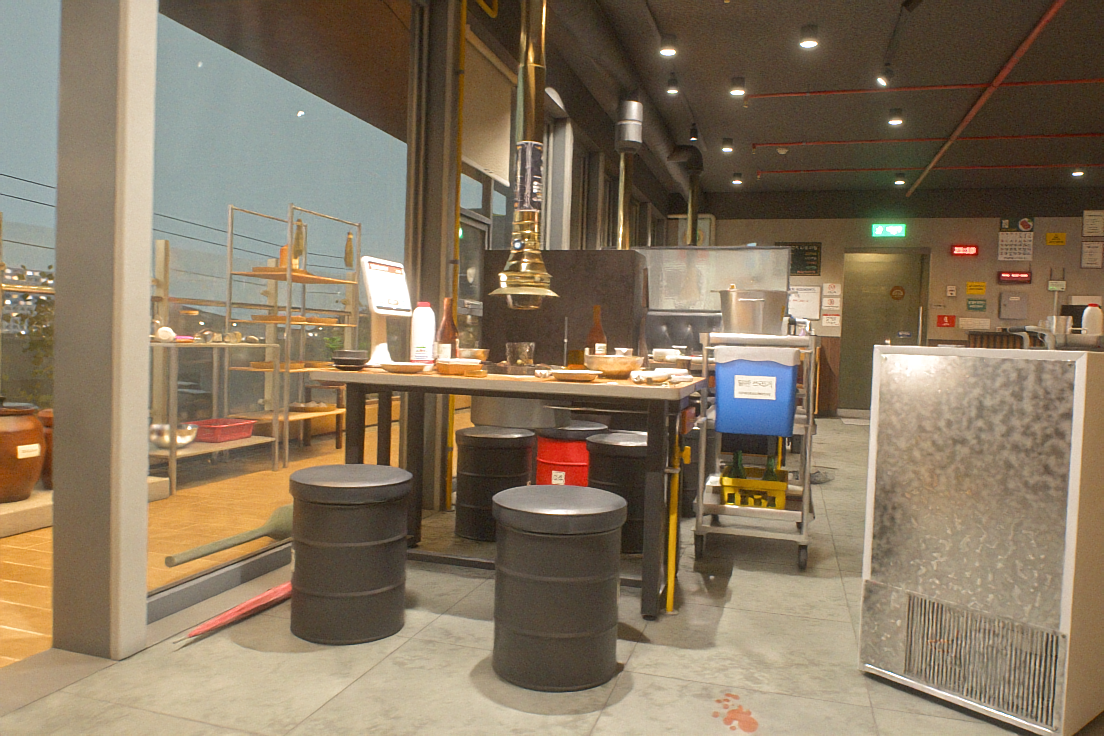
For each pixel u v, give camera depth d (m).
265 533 2.986
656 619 2.411
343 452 5.567
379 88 6.286
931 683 1.885
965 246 9.282
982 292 9.275
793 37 4.960
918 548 1.916
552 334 4.035
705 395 3.032
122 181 1.927
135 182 1.956
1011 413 1.751
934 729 1.752
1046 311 9.089
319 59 5.651
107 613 1.974
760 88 5.974
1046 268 9.078
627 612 2.466
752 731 1.720
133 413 1.982
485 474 3.262
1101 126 6.584
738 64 5.479
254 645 2.103
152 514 3.528
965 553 1.828
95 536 1.979
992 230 9.231
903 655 1.941
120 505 1.954
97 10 1.939
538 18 2.679
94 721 1.661
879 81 5.348
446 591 2.611
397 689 1.874
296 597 2.178
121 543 1.960
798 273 9.866
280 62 5.737
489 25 4.145
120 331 1.939
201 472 4.602
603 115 6.671
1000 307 9.215
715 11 4.615
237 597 2.465
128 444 1.970
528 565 1.894
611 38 4.653
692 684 1.956
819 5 4.477
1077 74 5.391
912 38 4.896
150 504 3.725
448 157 3.738
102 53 1.937
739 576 2.889
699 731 1.717
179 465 4.801
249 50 5.504
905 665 1.967
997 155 7.703
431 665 2.018
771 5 4.503
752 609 2.530
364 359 2.588
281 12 4.827
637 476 3.148
